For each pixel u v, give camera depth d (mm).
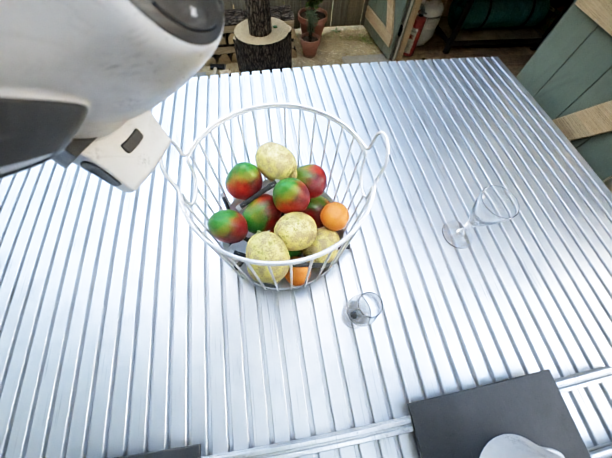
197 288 551
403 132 776
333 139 767
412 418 430
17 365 474
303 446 415
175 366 483
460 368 489
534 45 2435
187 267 572
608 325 526
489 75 920
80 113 103
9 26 65
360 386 474
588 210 659
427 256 595
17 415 438
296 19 2324
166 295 543
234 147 731
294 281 511
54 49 74
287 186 464
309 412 464
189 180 677
